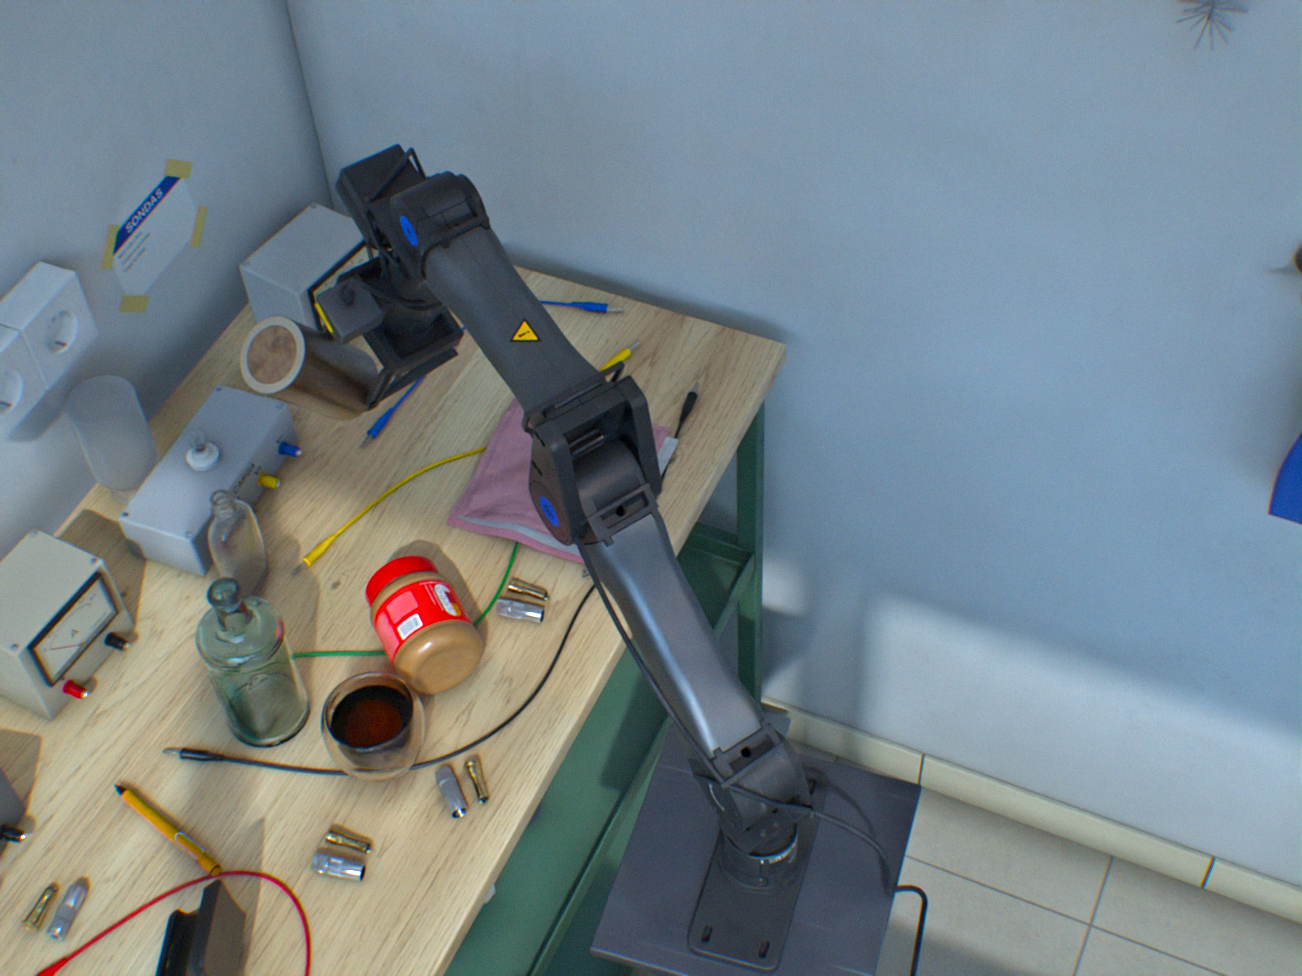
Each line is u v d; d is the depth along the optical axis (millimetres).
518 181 1970
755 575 2160
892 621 2266
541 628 1670
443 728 1603
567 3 1752
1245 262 1626
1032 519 2009
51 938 1484
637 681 2045
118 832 1550
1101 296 1729
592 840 1915
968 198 1712
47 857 1537
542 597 1684
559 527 1370
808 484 2138
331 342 1583
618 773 1968
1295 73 1467
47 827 1556
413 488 1790
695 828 1512
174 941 1418
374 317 1464
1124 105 1560
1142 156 1591
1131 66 1529
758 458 2001
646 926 1456
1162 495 1891
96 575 1599
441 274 1371
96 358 1803
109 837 1547
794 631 2378
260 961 1465
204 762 1592
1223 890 2368
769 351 1891
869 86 1666
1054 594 2088
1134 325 1737
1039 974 2319
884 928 1446
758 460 2004
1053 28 1535
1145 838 2358
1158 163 1589
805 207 1812
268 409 1787
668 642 1371
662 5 1703
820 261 1859
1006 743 2354
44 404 1747
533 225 2013
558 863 1899
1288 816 2203
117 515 1784
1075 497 1952
